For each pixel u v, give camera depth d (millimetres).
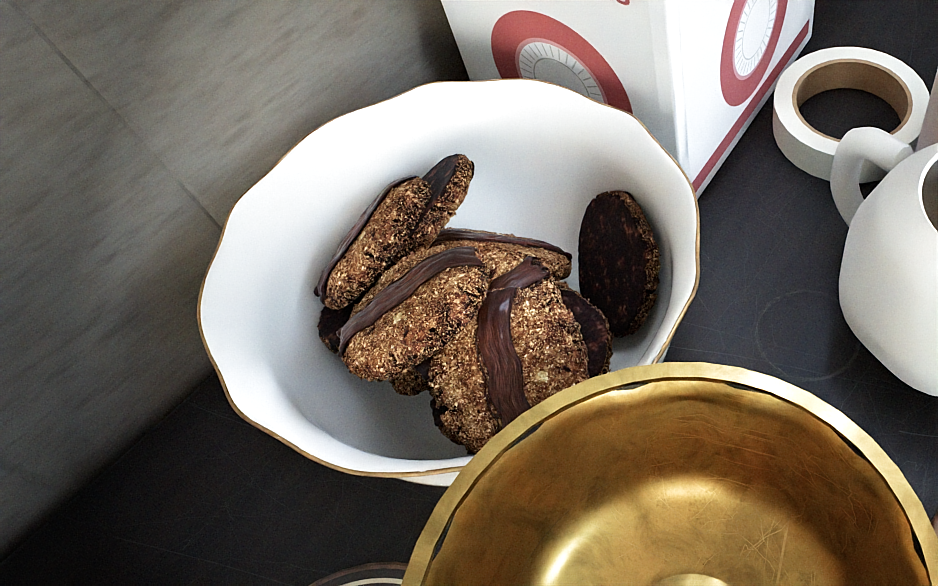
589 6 401
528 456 277
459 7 451
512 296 359
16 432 403
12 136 344
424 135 431
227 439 435
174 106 394
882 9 615
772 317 473
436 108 426
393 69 497
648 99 435
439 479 347
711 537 320
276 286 392
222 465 428
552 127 431
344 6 448
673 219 392
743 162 536
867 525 280
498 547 281
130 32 363
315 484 422
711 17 426
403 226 384
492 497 277
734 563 317
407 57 502
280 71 432
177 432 438
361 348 354
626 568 315
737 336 467
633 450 304
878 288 382
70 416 422
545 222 475
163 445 434
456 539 259
